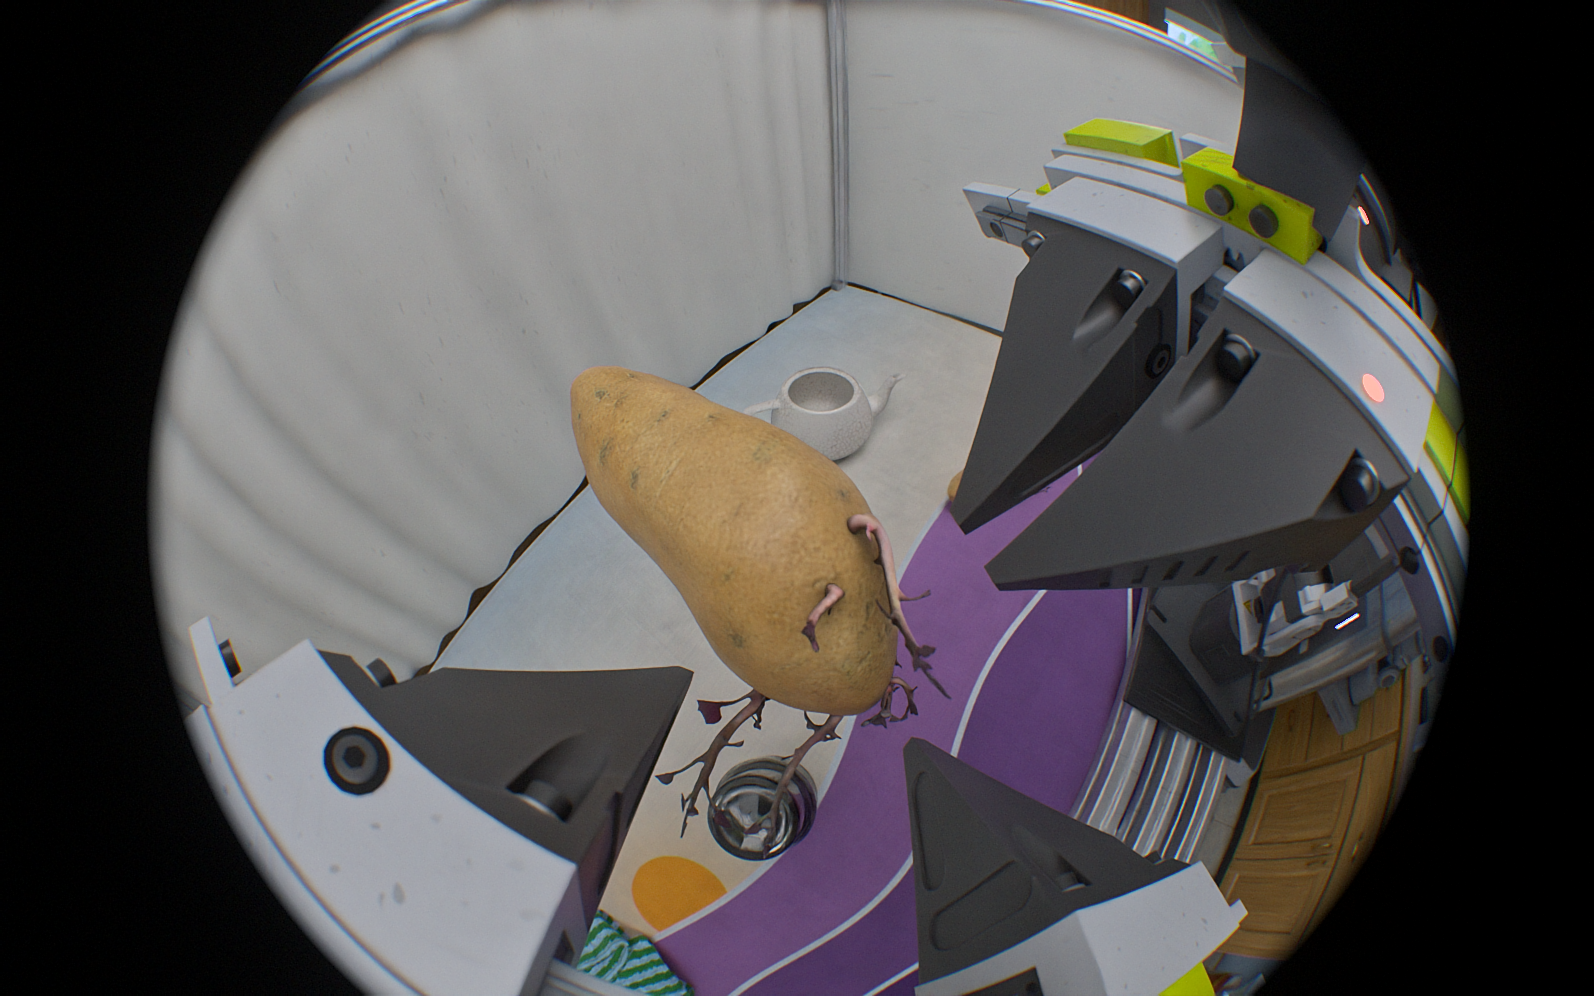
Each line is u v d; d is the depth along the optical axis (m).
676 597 0.405
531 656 0.365
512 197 0.234
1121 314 0.053
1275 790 0.441
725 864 0.255
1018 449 0.065
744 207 0.471
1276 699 0.481
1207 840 0.579
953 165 0.459
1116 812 0.215
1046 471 0.070
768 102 0.372
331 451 0.178
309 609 0.173
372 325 0.175
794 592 0.071
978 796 0.060
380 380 0.207
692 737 0.325
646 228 0.377
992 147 0.400
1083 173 0.057
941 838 0.056
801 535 0.072
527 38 0.108
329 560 0.196
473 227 0.215
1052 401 0.060
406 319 0.204
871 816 0.279
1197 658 0.265
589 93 0.208
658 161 0.332
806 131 0.463
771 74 0.342
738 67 0.299
